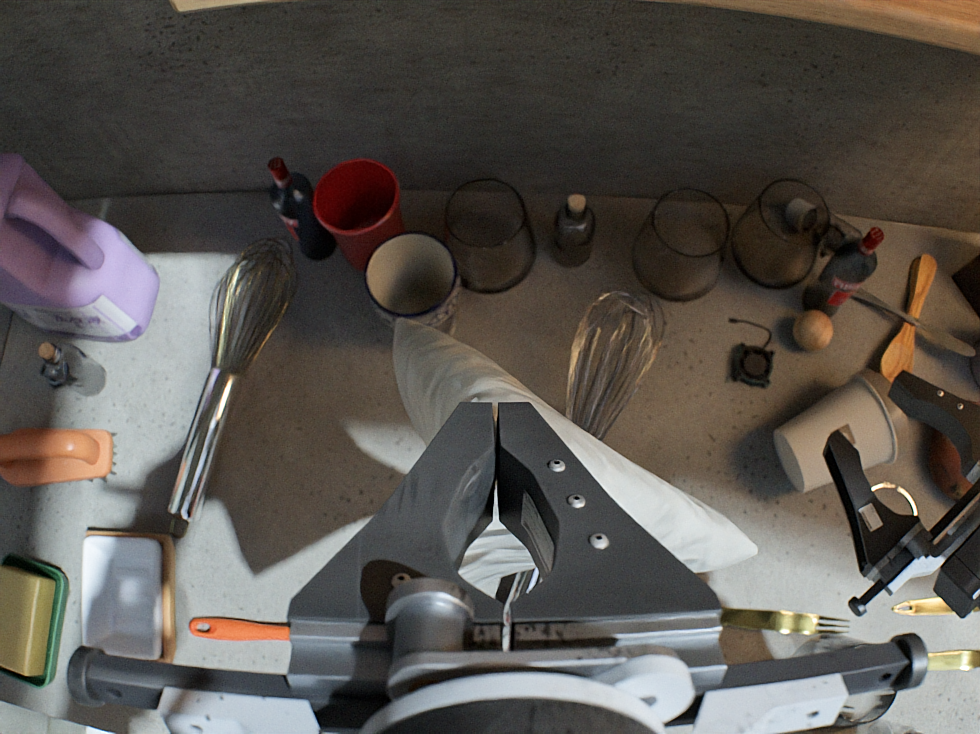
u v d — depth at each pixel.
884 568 0.373
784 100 0.592
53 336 0.752
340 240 0.681
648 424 0.692
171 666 0.132
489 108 0.647
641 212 0.762
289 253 0.766
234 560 0.668
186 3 0.306
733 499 0.665
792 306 0.722
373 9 0.529
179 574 0.665
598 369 0.711
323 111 0.659
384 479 0.687
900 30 0.286
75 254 0.607
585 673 0.116
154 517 0.683
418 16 0.536
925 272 0.714
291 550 0.669
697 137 0.662
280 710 0.125
